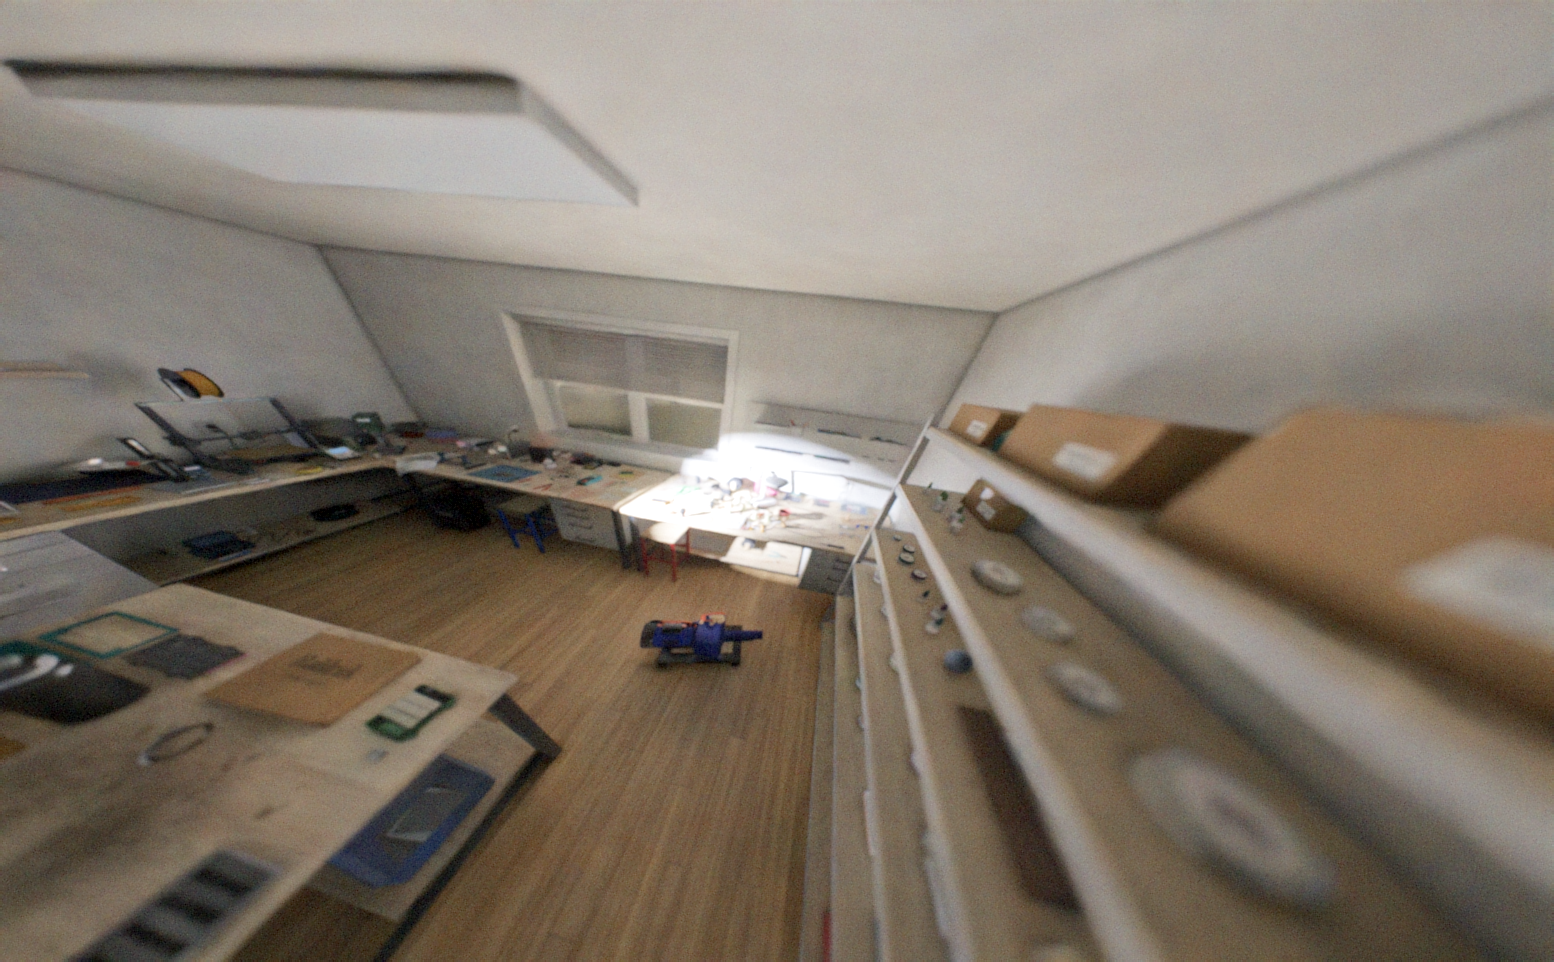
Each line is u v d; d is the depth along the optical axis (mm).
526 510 1969
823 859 922
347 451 1913
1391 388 359
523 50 412
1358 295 404
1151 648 505
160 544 1671
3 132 869
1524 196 317
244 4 398
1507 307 309
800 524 1832
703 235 961
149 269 1452
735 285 1542
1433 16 269
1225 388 512
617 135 555
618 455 2379
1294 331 452
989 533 850
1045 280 968
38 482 1333
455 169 679
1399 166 402
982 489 951
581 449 2418
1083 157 470
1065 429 500
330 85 508
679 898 878
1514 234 316
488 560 2069
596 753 1165
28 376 1236
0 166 1161
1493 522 174
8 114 763
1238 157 435
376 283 1932
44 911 421
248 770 570
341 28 414
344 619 1549
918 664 702
